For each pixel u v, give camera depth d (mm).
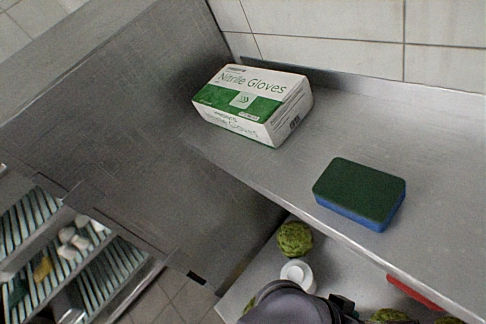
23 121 461
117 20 583
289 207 416
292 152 461
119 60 522
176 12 557
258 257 1046
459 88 360
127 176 617
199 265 888
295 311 379
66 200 547
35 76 564
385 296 814
